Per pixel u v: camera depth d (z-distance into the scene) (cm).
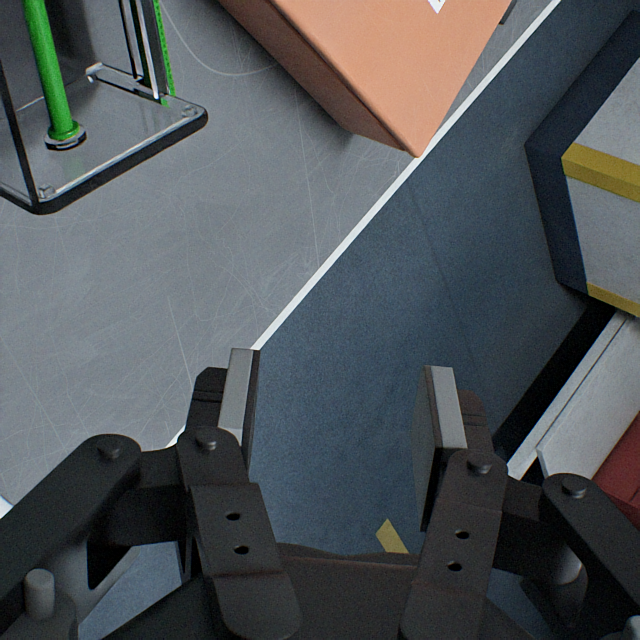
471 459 21.0
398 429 245.5
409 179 211.0
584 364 275.3
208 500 18.4
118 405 49.8
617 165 226.5
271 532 17.8
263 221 52.5
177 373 52.1
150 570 197.5
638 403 305.8
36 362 45.1
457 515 18.7
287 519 225.5
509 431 291.5
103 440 20.3
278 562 17.1
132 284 47.6
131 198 45.6
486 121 223.7
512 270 257.2
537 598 20.9
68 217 43.4
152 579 198.9
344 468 234.6
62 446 48.1
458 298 242.9
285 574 16.5
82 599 19.2
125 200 45.4
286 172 52.3
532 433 268.5
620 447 302.8
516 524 20.6
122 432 50.7
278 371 203.3
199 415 22.7
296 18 41.6
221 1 44.0
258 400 202.2
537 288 270.9
